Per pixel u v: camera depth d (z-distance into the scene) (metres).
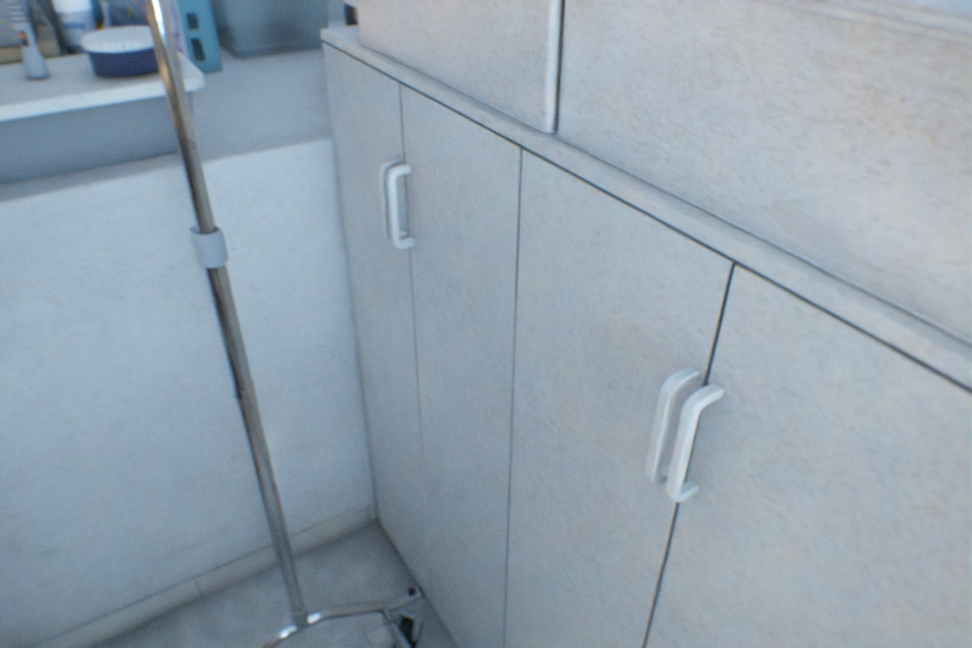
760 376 0.574
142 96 1.133
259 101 1.493
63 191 1.108
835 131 0.480
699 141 0.581
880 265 0.477
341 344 1.542
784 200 0.526
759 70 0.514
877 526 0.517
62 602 1.477
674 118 0.596
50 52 1.303
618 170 0.672
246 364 1.008
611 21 0.624
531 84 0.751
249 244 1.317
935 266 0.446
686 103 0.579
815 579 0.586
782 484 0.587
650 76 0.608
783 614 0.632
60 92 1.108
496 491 1.118
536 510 1.012
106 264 1.195
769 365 0.562
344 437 1.678
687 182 0.606
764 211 0.544
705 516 0.687
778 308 0.538
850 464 0.522
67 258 1.157
